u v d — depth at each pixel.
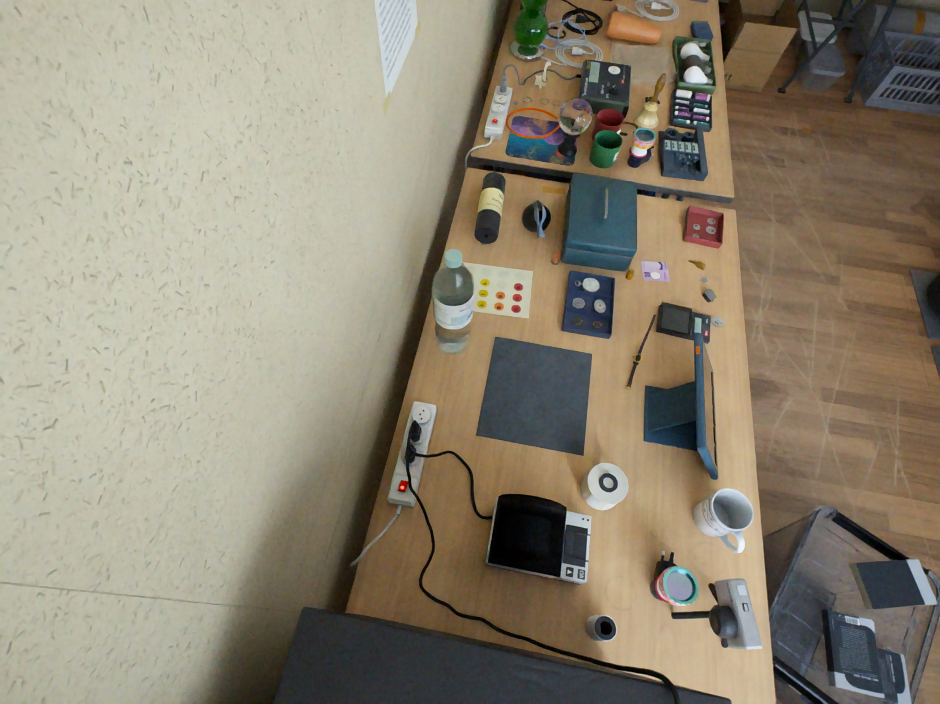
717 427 1.155
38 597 0.311
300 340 0.640
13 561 0.289
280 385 0.605
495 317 1.276
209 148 0.395
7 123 0.243
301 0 0.493
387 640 0.534
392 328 1.146
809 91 2.983
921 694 1.564
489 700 0.513
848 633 1.242
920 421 2.001
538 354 1.226
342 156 0.668
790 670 1.257
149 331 0.366
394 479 1.036
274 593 0.711
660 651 0.940
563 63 1.783
